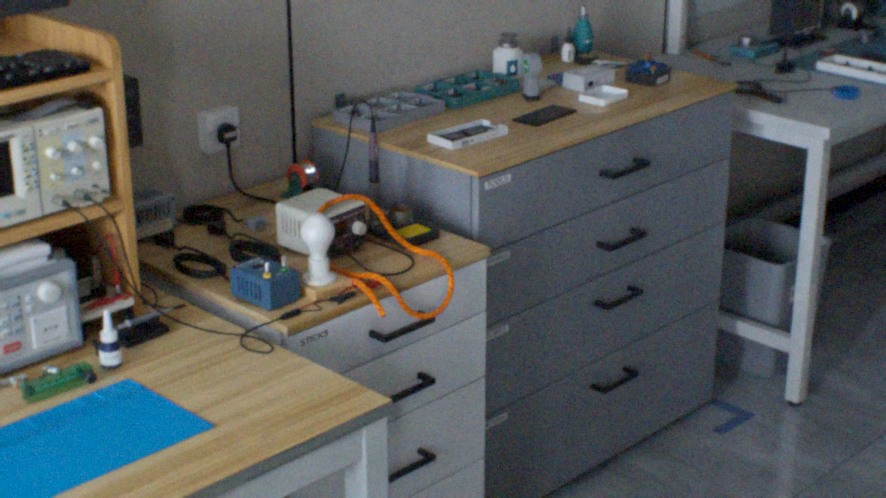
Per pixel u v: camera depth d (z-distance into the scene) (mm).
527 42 3698
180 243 2834
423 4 3399
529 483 3292
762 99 3702
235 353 2393
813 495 3408
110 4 2798
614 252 3294
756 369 3957
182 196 3043
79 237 2573
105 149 2392
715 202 3543
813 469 3516
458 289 2788
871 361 4048
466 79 3423
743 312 3926
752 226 4125
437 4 3432
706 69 3966
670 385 3615
